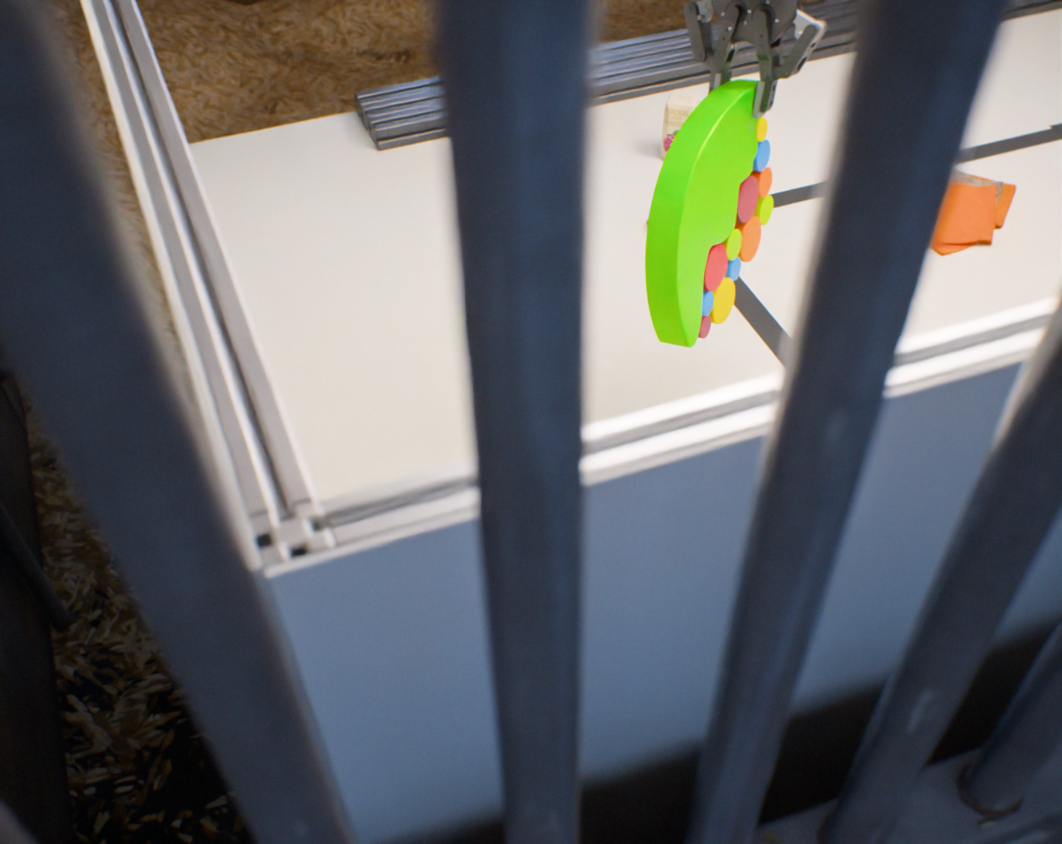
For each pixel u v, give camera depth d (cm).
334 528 49.5
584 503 29.0
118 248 19.0
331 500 50.4
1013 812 61.7
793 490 31.9
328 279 151.8
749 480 55.1
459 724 62.7
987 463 37.4
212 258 62.7
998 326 57.7
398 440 131.1
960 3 20.7
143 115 73.4
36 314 18.8
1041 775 63.4
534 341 23.3
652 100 181.9
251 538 49.0
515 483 26.7
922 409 55.9
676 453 52.0
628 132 175.5
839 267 25.9
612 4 385.1
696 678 69.0
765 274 150.9
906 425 56.5
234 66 348.6
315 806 35.2
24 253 17.9
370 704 57.9
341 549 48.5
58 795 186.2
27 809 166.8
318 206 163.5
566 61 18.8
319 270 153.2
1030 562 39.6
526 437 25.5
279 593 48.6
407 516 49.7
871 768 52.6
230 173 169.7
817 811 62.2
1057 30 195.4
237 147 174.6
